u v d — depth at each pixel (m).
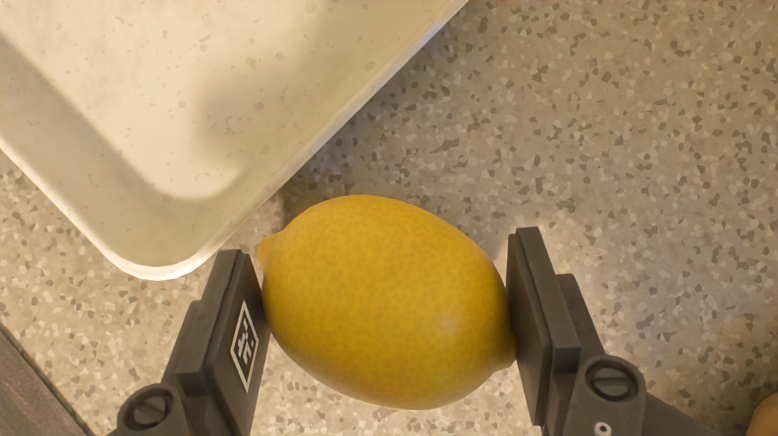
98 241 0.160
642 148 0.177
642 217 0.176
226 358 0.121
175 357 0.125
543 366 0.113
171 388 0.112
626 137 0.177
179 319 0.181
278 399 0.180
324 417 0.179
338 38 0.175
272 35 0.176
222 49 0.177
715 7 0.176
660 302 0.176
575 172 0.177
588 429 0.097
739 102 0.176
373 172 0.180
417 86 0.179
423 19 0.171
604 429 0.095
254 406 0.138
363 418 0.179
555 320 0.113
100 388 0.182
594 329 0.120
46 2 0.179
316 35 0.176
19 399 0.181
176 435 0.103
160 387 0.112
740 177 0.175
